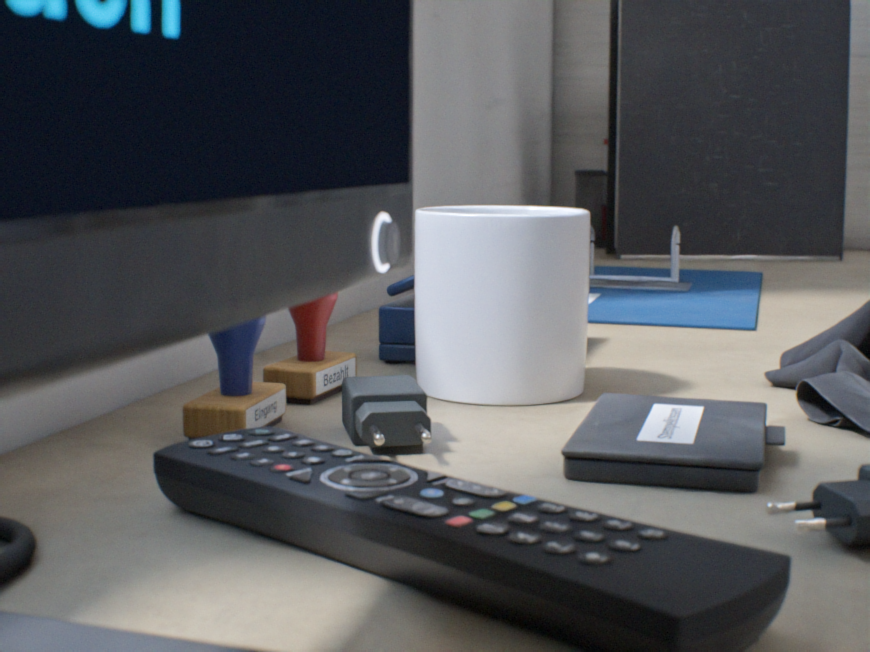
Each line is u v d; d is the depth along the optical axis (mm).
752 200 1379
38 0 185
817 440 527
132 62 214
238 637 311
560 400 605
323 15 303
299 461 402
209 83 244
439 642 310
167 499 434
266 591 345
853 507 369
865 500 370
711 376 676
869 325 631
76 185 199
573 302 602
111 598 337
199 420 510
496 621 324
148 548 380
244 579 354
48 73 189
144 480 458
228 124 254
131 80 214
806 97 1365
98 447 507
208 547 382
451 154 1167
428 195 1097
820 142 1374
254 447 421
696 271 1227
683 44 1348
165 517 413
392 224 356
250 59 262
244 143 262
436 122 1112
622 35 1342
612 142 1421
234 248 262
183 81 233
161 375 632
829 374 567
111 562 366
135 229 220
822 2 1350
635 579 293
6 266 183
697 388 642
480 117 1272
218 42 247
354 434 512
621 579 294
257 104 267
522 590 309
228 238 259
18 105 182
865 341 634
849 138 1561
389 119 358
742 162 1372
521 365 592
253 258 272
